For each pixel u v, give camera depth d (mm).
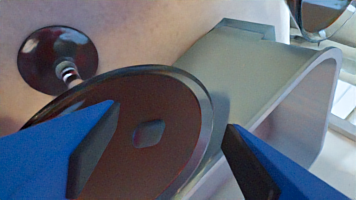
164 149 127
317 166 623
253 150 54
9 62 178
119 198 125
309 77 259
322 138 347
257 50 224
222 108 201
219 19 287
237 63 225
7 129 202
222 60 237
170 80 104
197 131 138
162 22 241
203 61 250
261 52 220
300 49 207
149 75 95
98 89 85
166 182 146
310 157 403
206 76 234
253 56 221
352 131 604
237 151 58
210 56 250
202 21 272
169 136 124
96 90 84
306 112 320
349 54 1493
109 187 116
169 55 268
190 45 280
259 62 213
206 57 252
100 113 54
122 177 118
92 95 84
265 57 213
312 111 308
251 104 190
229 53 239
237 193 428
